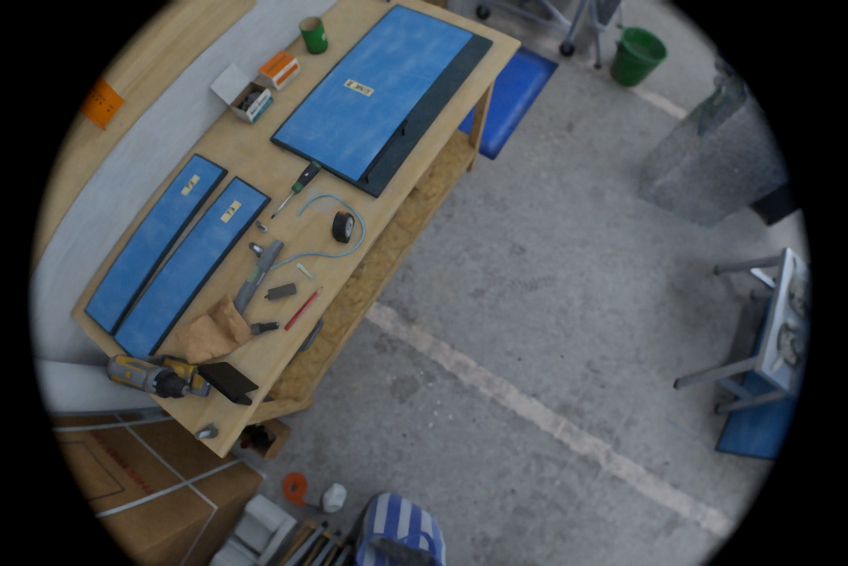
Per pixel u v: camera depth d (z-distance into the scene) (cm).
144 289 91.0
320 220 94.9
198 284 89.5
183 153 100.3
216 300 90.1
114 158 80.7
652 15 215.8
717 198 152.1
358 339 164.2
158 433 122.6
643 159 185.4
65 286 84.7
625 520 144.3
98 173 78.5
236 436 82.5
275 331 88.1
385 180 95.4
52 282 79.7
